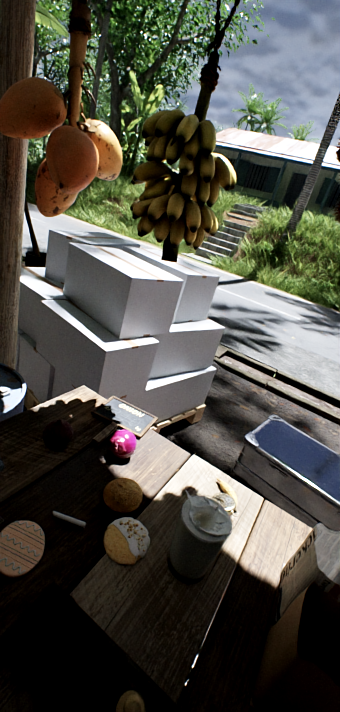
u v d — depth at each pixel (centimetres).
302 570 48.0
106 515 58.6
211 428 229.3
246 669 43.4
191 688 40.3
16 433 70.7
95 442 73.3
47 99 72.2
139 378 159.9
